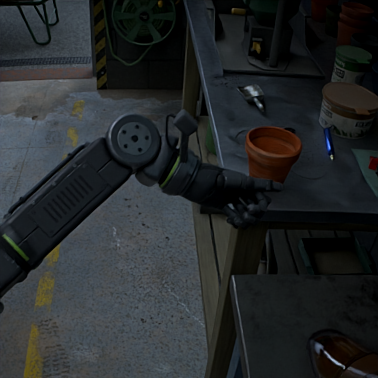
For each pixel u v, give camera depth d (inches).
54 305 73.42
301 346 27.86
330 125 45.06
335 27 62.66
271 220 38.31
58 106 112.12
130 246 82.11
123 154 22.59
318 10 66.52
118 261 79.78
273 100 49.26
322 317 29.29
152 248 82.01
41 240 22.19
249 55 55.53
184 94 86.81
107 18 104.10
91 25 112.29
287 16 51.52
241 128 45.05
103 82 116.51
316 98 50.34
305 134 45.10
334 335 26.88
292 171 40.92
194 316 73.24
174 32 107.61
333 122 44.58
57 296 74.56
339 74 49.28
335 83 45.69
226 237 70.59
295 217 38.14
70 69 125.62
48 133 104.11
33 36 135.17
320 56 58.53
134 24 99.84
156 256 80.86
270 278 31.14
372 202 38.86
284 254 68.94
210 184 24.36
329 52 59.77
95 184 22.62
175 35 108.20
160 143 23.15
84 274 77.67
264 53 55.29
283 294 30.33
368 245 68.37
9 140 102.08
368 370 24.05
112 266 79.02
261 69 53.60
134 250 81.54
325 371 25.48
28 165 96.13
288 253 69.11
